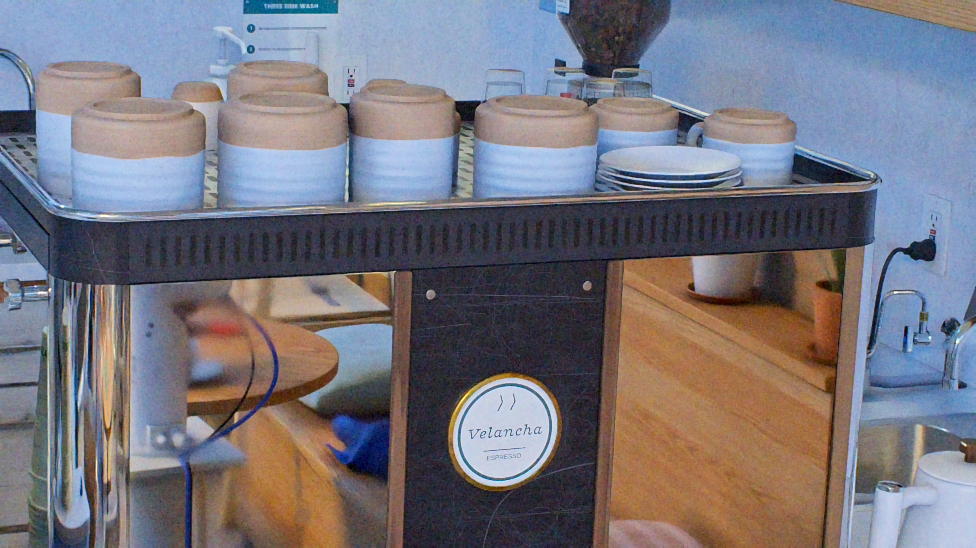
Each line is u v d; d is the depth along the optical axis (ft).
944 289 10.666
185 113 5.287
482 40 15.071
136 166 5.209
